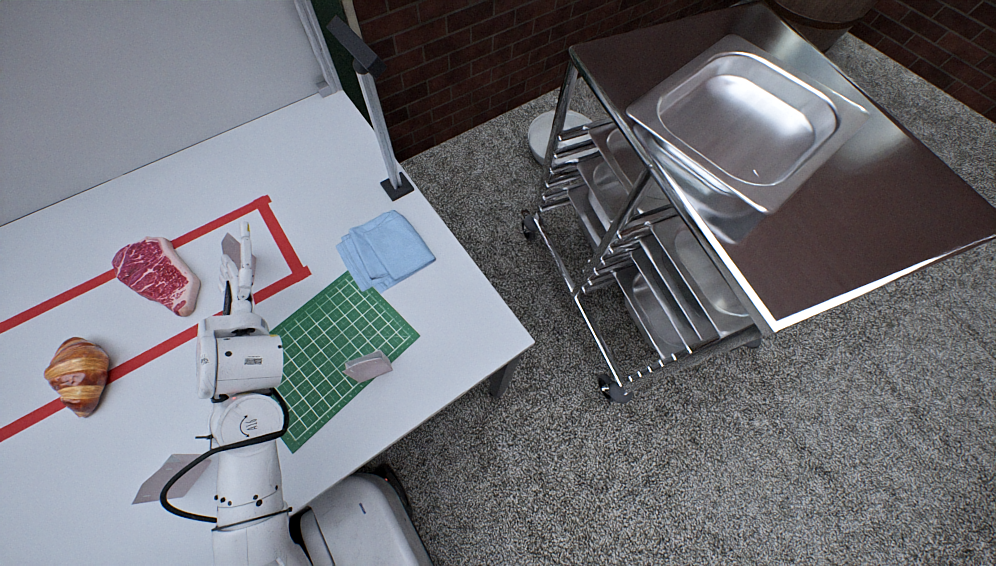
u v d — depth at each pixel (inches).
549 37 70.35
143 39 30.08
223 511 19.22
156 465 26.38
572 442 53.65
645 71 34.23
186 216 34.79
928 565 48.36
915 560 48.56
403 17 52.35
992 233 27.64
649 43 35.85
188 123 36.54
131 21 28.91
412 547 36.97
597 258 43.94
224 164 37.34
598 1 70.23
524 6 62.01
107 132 33.35
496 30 62.58
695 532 49.42
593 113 80.26
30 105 29.21
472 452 52.90
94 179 35.54
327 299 31.57
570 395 56.30
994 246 68.26
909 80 86.18
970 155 77.14
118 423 27.45
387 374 29.21
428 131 71.65
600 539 48.93
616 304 62.42
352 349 29.87
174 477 18.70
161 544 24.51
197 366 20.64
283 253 33.37
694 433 54.41
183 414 27.77
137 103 33.01
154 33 30.19
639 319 47.75
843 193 28.91
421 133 71.05
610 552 48.37
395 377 29.12
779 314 24.75
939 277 65.48
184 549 24.42
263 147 38.31
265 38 34.87
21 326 30.29
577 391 56.56
